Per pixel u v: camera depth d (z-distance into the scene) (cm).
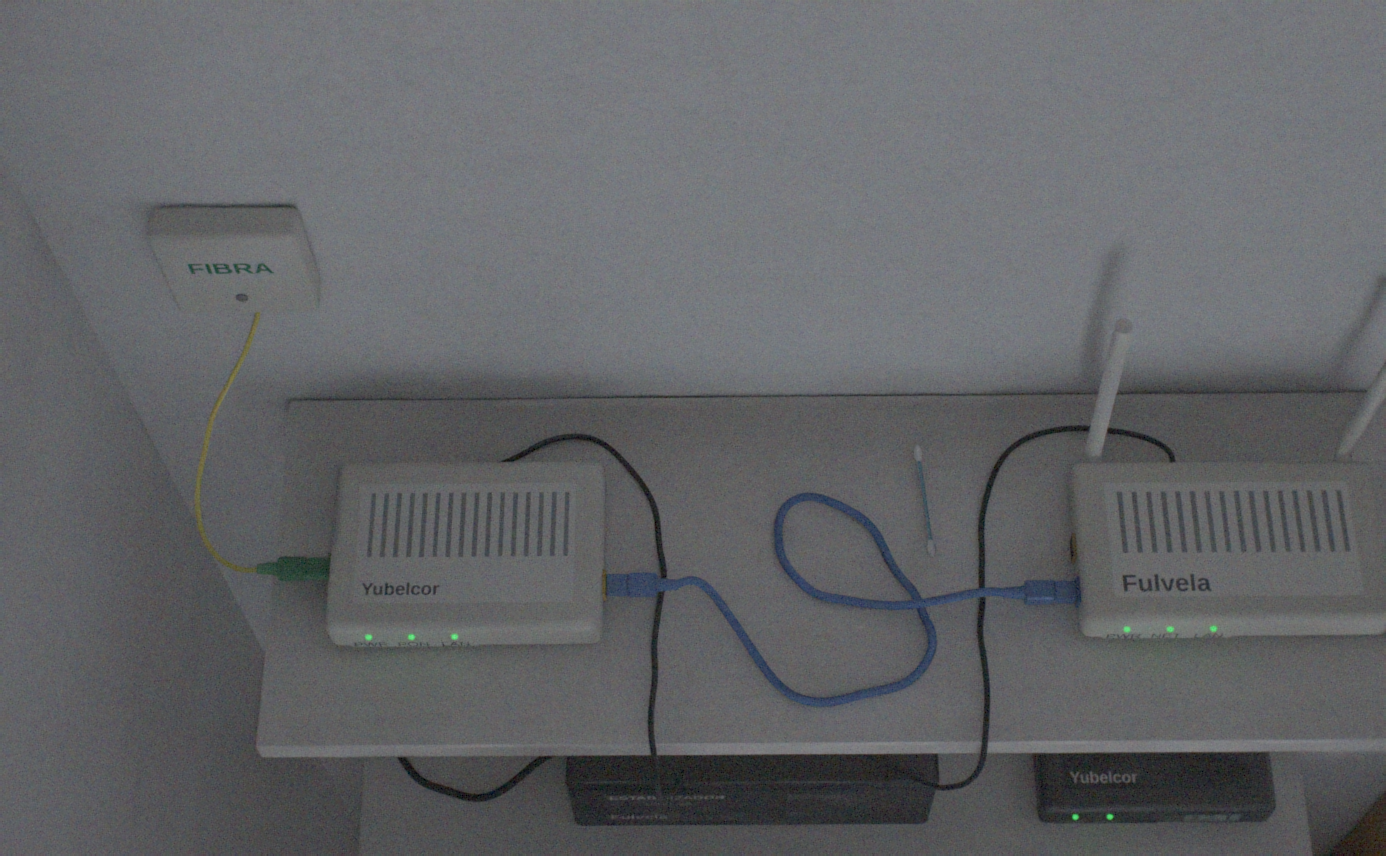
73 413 122.9
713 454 132.3
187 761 148.2
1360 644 126.0
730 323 126.4
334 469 132.2
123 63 104.1
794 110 107.6
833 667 125.7
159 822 140.8
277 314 125.4
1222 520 126.5
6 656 111.2
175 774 145.0
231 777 161.3
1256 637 126.2
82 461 124.6
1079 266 120.8
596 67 104.4
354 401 134.4
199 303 120.0
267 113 107.8
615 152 110.8
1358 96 106.6
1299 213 116.0
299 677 125.9
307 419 133.8
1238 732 123.6
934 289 123.0
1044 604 125.9
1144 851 157.1
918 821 156.9
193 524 150.4
